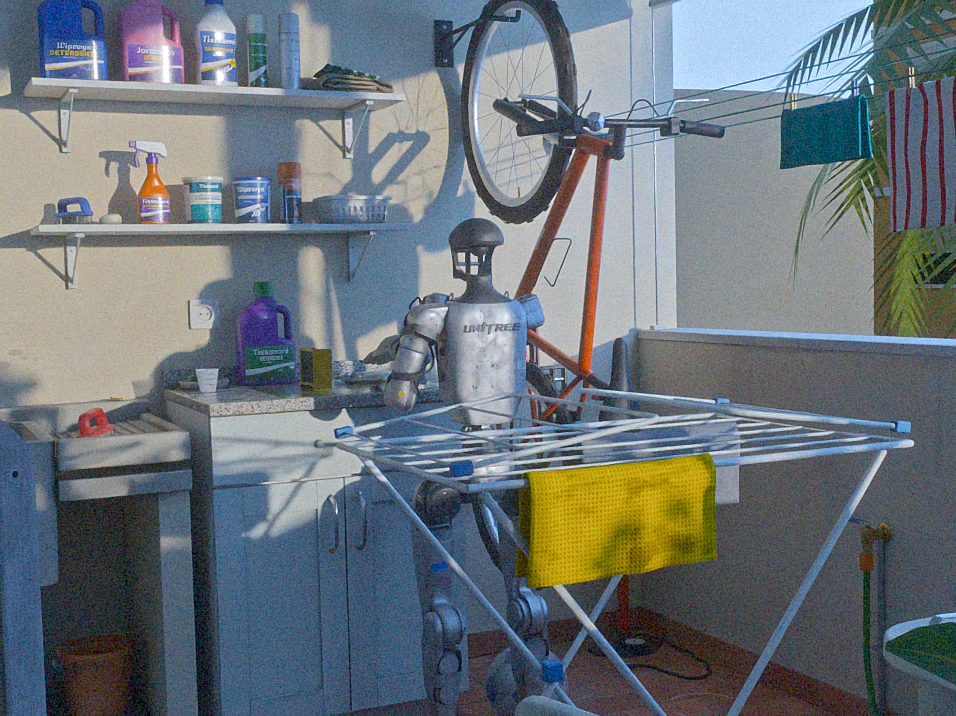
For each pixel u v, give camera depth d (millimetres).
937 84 2712
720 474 2233
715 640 3776
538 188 3340
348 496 3112
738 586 3670
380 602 3172
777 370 3458
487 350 2894
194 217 3313
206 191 3307
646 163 4071
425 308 2872
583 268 3990
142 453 2870
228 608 2995
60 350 3319
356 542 3127
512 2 3421
